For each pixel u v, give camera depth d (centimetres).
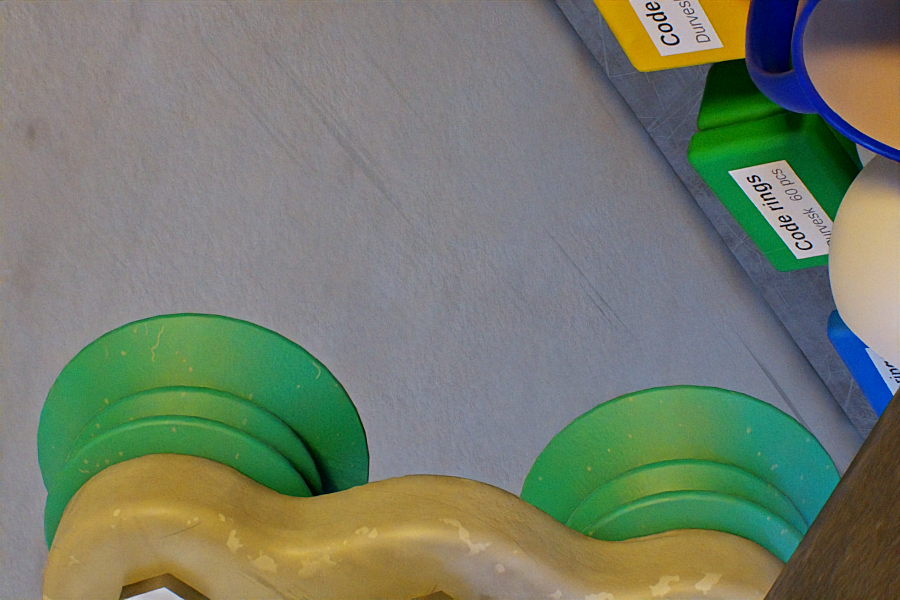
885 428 8.1
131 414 20.5
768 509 20.1
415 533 19.0
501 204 68.4
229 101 57.3
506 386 67.5
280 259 58.5
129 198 53.6
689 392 21.0
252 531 19.2
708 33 60.5
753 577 19.4
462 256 66.2
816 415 87.2
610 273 74.0
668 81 69.0
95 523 19.2
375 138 62.9
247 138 57.8
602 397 72.6
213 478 19.5
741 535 20.1
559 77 72.5
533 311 69.4
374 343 61.7
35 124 51.0
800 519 20.8
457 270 65.9
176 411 20.4
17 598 48.9
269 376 20.9
